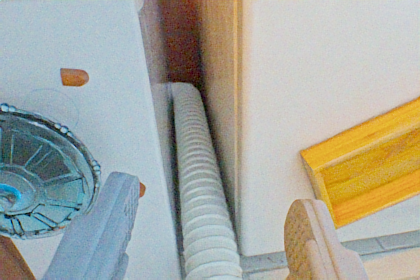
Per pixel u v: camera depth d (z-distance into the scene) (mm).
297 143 449
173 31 1140
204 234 517
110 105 374
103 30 328
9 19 309
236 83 453
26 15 310
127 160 420
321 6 349
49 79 347
